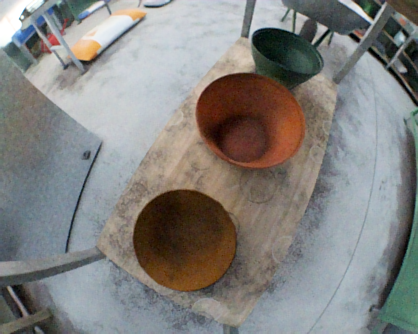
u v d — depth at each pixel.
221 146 0.494
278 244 0.446
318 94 0.571
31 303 0.488
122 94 0.859
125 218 0.457
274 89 0.407
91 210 0.708
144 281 0.416
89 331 0.532
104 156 0.771
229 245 0.364
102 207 0.714
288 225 0.459
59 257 0.271
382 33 0.782
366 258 0.655
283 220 0.462
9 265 0.103
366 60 1.068
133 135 0.797
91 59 0.910
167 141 0.512
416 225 0.528
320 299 0.616
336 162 0.780
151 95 0.854
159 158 0.499
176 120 0.529
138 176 0.486
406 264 0.470
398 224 0.691
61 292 0.584
